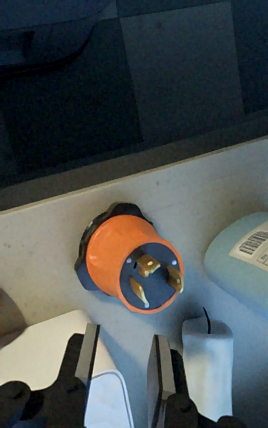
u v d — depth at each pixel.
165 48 0.882
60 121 0.817
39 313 0.288
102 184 0.302
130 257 0.232
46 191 0.503
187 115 0.926
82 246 0.287
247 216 0.338
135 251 0.233
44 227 0.280
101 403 0.215
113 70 0.845
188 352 0.310
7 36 0.603
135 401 0.329
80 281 0.282
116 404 0.220
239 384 0.369
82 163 0.746
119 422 0.222
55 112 0.811
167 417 0.129
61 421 0.120
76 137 0.834
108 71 0.841
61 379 0.136
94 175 0.523
